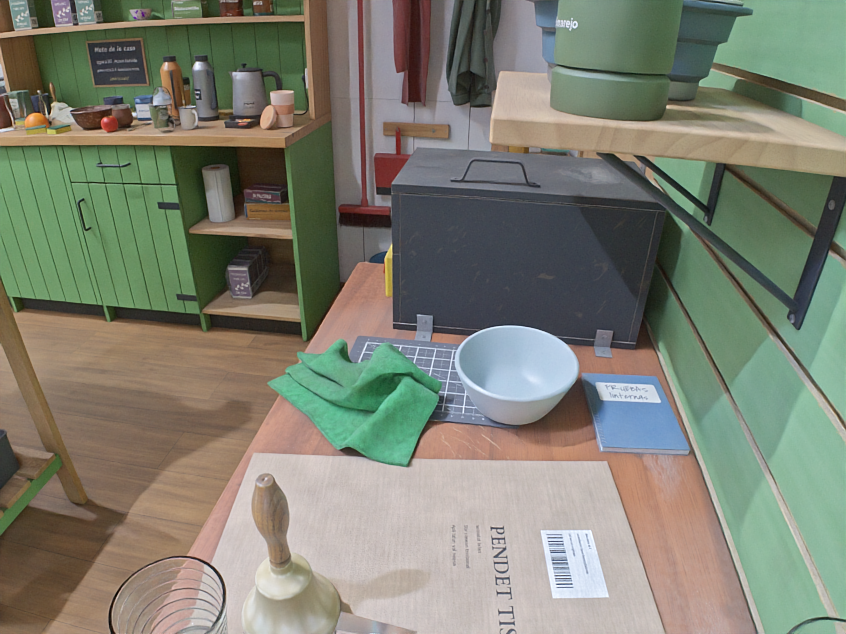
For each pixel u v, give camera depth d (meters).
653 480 0.592
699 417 0.638
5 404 2.007
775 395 0.466
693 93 0.472
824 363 0.395
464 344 0.701
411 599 0.462
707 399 0.619
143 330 2.520
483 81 2.253
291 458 0.607
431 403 0.664
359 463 0.604
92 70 2.512
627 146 0.357
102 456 1.799
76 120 2.130
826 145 0.338
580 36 0.349
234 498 0.559
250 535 0.514
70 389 2.111
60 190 2.237
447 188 0.741
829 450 0.376
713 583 0.477
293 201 2.152
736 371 0.550
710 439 0.599
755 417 0.499
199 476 1.746
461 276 0.802
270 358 2.350
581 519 0.541
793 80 0.461
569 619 0.446
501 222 0.755
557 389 0.681
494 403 0.627
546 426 0.670
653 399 0.705
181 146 2.161
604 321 0.807
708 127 0.360
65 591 1.348
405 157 2.507
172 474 1.747
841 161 0.339
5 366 2.226
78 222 2.304
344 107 2.491
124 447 1.844
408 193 0.753
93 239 2.335
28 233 2.367
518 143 0.366
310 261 2.421
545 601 0.461
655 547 0.514
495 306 0.819
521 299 0.808
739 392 0.539
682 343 0.721
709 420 0.607
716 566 0.493
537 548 0.510
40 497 1.622
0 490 1.342
